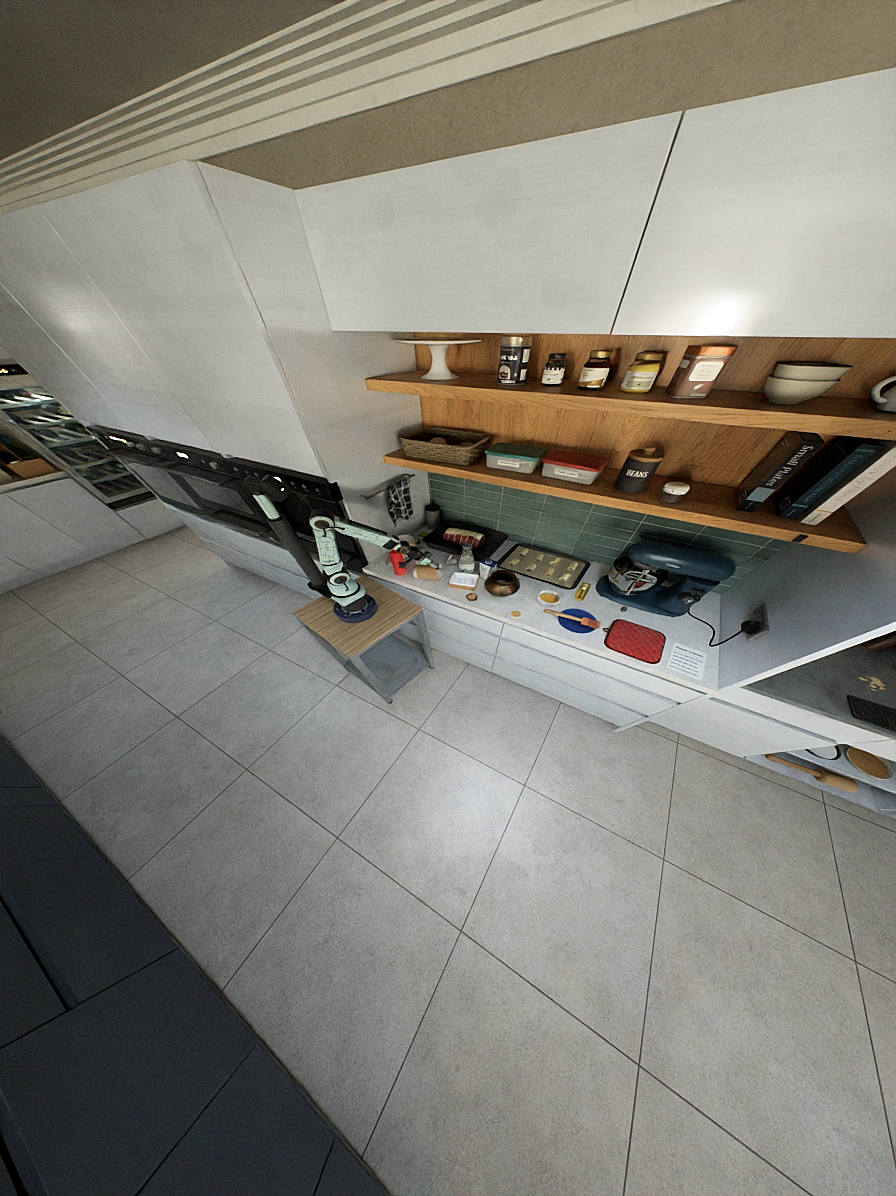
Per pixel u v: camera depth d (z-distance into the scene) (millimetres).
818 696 983
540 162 477
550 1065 910
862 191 386
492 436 1222
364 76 685
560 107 619
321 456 993
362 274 701
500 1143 824
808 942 1089
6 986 710
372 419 1092
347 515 1242
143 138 944
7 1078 592
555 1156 811
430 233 596
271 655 2026
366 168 809
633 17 520
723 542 1136
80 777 1486
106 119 901
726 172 416
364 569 1449
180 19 610
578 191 482
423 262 635
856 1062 913
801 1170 797
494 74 624
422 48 626
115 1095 645
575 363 922
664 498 893
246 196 591
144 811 1382
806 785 1456
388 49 635
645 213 470
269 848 1285
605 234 502
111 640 2122
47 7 586
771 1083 888
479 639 1507
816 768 1380
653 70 552
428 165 530
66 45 667
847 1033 950
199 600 2425
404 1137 830
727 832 1323
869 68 478
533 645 1302
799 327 488
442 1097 873
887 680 1027
